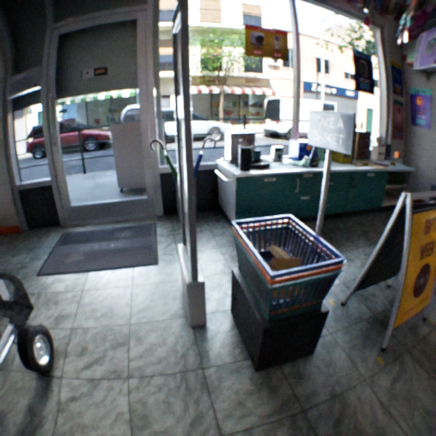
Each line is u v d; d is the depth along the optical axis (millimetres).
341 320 1180
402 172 2611
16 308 880
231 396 846
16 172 2095
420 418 604
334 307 1279
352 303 1289
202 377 936
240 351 1061
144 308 1335
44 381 798
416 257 863
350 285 1442
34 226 2320
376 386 748
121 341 1108
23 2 1527
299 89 2375
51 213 2320
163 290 1483
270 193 2081
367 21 1724
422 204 906
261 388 872
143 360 1012
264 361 925
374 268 1111
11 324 789
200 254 1867
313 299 863
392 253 1079
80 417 676
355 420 629
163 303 1376
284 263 966
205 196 2634
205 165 2485
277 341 885
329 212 2309
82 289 1468
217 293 1453
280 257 1049
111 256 1833
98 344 1077
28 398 688
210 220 2446
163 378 928
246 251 958
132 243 2025
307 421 687
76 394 786
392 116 2678
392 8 1964
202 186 2584
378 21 2082
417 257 866
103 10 1792
